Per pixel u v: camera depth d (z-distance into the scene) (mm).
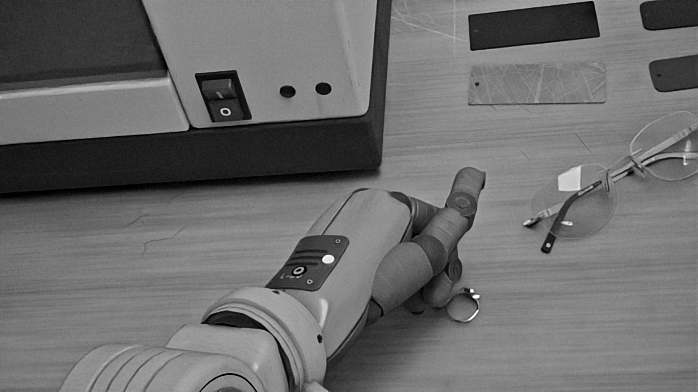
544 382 640
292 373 539
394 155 782
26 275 769
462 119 794
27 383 707
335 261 581
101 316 732
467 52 840
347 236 594
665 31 817
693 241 687
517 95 798
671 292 665
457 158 769
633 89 783
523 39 836
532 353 654
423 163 772
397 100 819
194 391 472
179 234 769
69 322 734
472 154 769
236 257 745
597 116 772
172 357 493
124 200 801
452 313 684
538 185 740
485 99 801
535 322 668
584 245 700
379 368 667
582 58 813
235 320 542
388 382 659
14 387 706
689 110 760
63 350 719
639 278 676
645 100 774
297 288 569
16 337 734
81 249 776
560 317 668
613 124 764
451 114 799
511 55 829
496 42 839
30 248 786
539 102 789
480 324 675
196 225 772
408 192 757
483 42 842
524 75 810
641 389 626
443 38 856
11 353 725
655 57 800
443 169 765
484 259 707
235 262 743
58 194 817
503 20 855
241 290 558
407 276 591
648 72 792
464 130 786
